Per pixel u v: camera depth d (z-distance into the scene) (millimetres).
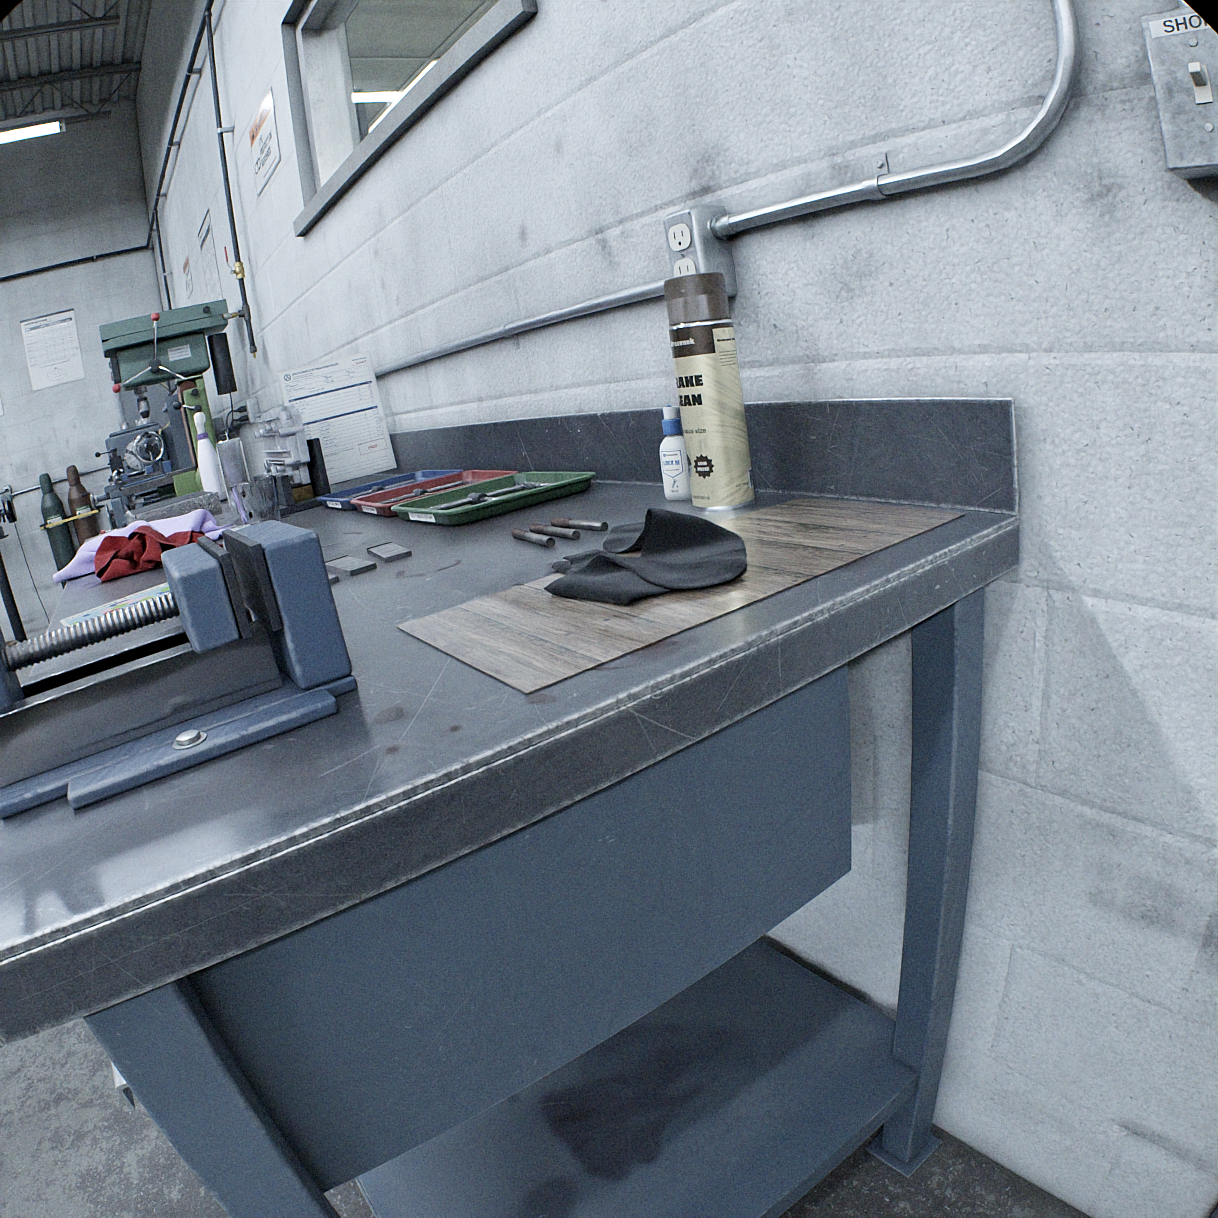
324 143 1808
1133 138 420
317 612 429
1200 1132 566
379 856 327
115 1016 287
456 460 1470
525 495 974
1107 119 429
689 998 1005
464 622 545
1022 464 601
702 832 544
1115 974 638
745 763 557
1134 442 511
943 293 606
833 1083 820
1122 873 614
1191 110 349
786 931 1088
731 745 544
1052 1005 713
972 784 690
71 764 376
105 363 5039
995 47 471
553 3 851
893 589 508
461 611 573
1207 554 485
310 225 1823
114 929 262
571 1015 506
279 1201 347
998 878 743
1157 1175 616
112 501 3611
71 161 4486
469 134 1115
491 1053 472
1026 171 500
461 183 1181
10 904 263
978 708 667
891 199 610
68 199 4558
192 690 415
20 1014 240
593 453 1091
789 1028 920
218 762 379
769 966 1038
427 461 1588
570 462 1147
